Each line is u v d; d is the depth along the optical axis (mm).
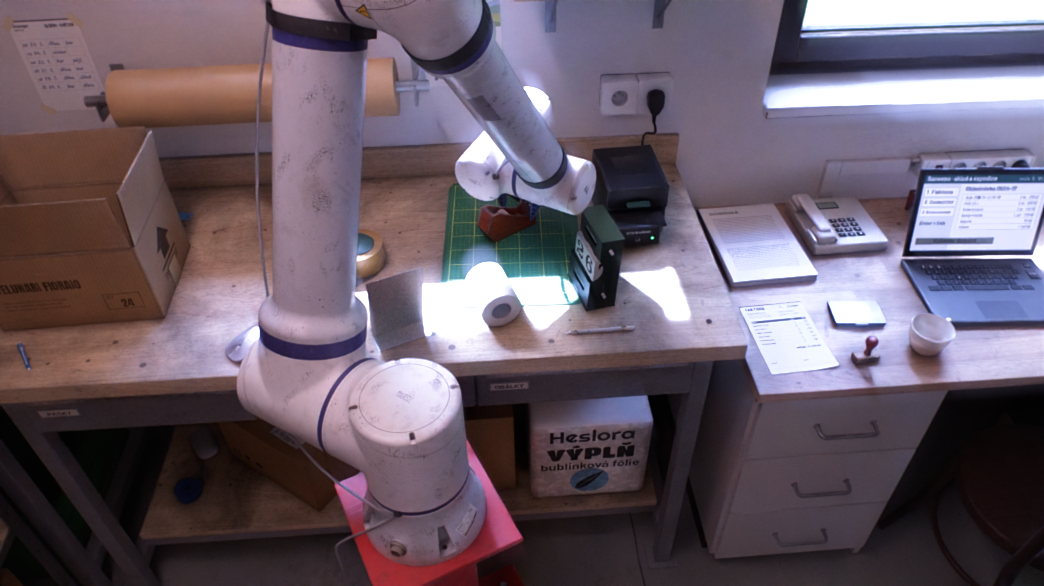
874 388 1564
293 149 965
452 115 1809
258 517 1974
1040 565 1590
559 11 1660
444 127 1828
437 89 1761
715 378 1893
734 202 2041
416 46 894
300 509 1991
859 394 1573
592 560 2092
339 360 1099
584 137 1868
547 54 1724
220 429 2190
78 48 1632
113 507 2067
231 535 1965
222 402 1509
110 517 1799
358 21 883
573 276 1566
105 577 1992
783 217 2002
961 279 1784
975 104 1856
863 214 1955
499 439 1886
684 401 1647
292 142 961
